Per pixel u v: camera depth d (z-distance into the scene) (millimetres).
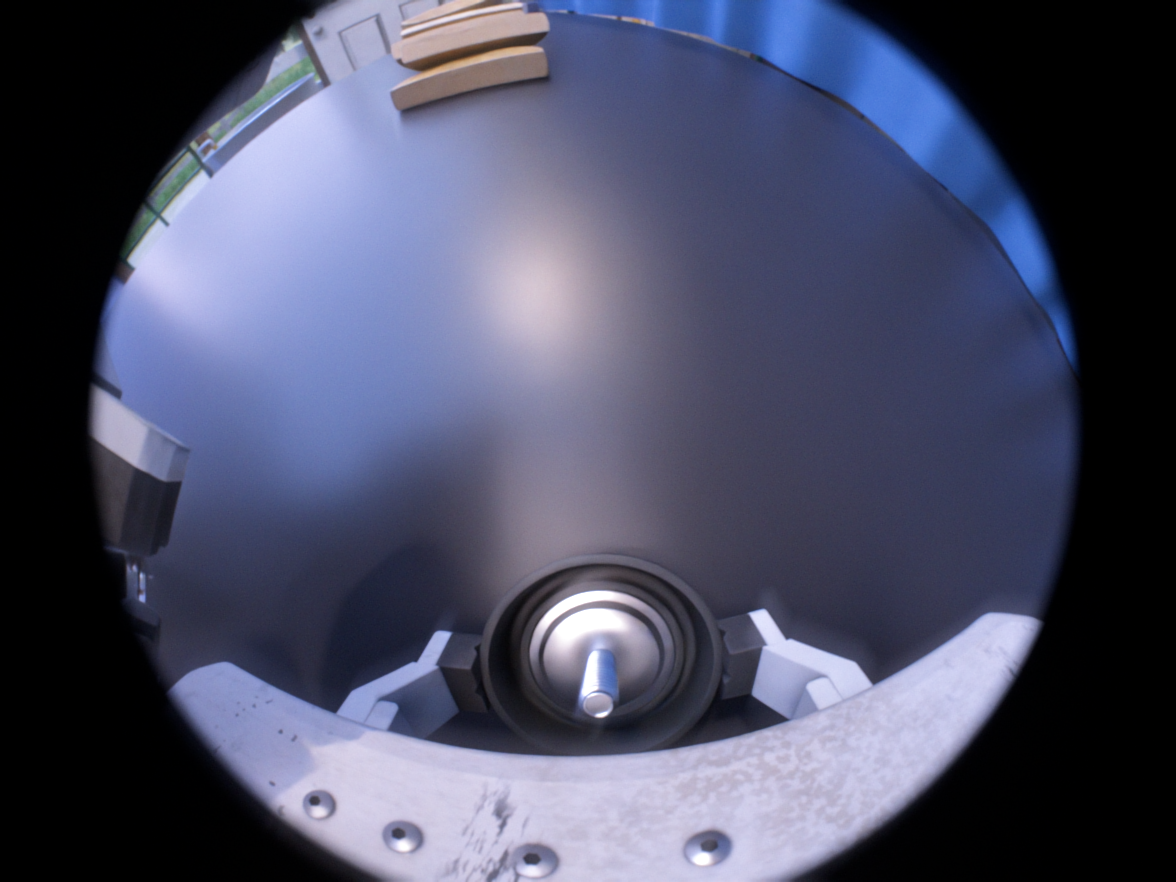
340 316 144
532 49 193
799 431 117
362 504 118
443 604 107
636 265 141
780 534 108
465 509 116
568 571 106
